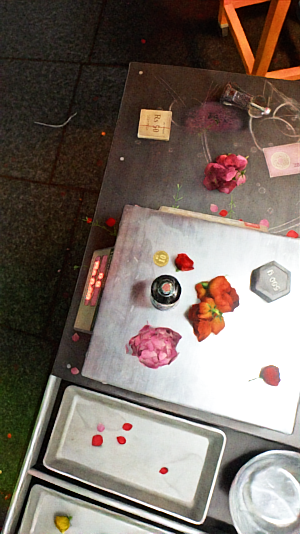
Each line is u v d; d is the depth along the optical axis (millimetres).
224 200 808
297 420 658
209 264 672
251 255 652
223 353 627
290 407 571
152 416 777
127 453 780
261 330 616
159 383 648
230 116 847
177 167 859
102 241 872
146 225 726
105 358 688
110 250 775
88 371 691
